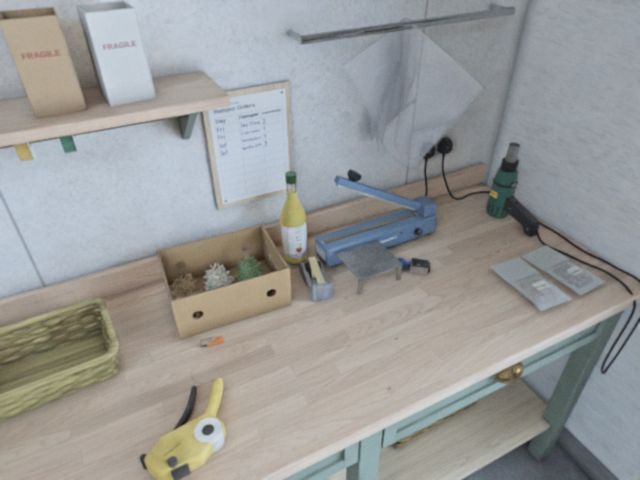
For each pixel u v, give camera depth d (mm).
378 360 1146
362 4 1243
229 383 1096
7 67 967
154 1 1023
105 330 1179
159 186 1252
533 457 1890
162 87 1045
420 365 1133
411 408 1050
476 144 1729
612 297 1317
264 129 1291
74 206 1177
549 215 1653
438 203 1714
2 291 1209
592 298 1314
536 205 1691
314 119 1360
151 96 984
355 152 1492
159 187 1253
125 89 950
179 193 1289
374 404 1049
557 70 1474
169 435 949
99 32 877
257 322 1249
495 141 1768
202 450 924
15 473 932
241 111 1233
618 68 1310
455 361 1142
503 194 1578
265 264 1432
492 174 1839
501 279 1380
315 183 1484
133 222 1272
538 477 1827
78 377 1047
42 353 1161
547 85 1519
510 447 1688
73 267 1262
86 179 1156
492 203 1618
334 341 1195
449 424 1760
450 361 1142
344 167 1504
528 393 1866
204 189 1317
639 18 1230
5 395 960
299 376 1110
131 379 1107
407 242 1526
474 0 1396
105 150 1140
